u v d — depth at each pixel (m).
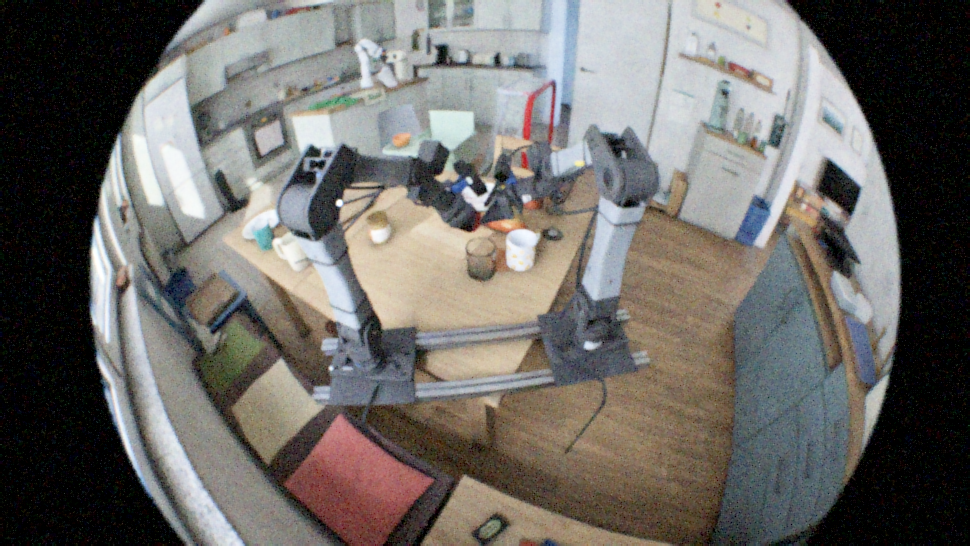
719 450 1.110
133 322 0.438
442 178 1.304
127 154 1.036
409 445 1.212
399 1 3.557
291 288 0.837
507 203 0.716
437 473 0.754
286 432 0.784
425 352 0.701
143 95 0.832
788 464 0.586
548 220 1.077
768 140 1.815
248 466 0.611
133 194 1.339
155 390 0.332
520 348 0.713
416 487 0.692
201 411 0.616
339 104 2.062
